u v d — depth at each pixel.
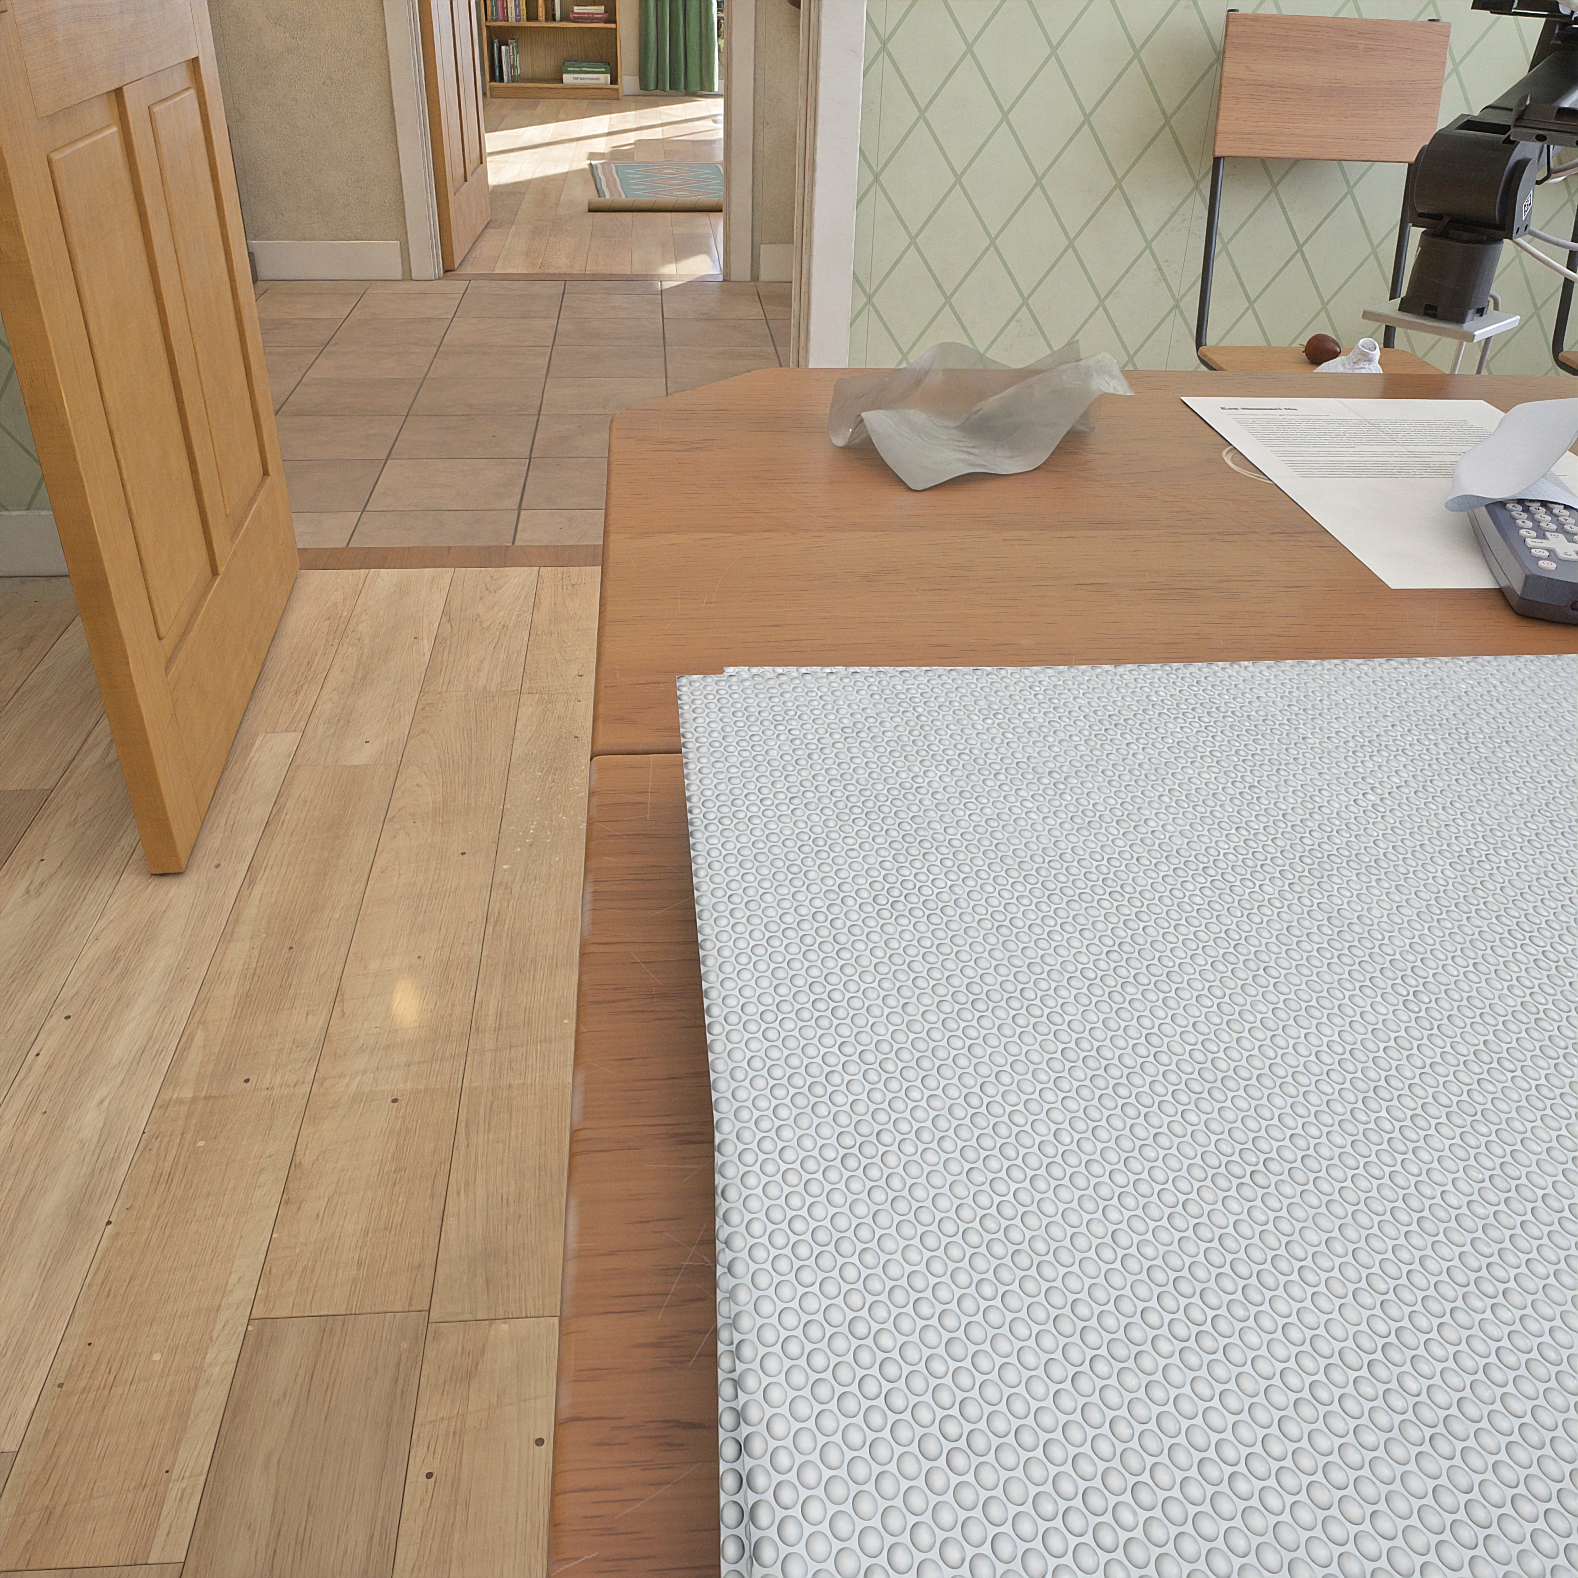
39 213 1.290
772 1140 0.271
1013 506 0.705
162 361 1.676
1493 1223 0.258
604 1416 0.271
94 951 1.534
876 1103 0.281
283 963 1.527
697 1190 0.321
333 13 3.917
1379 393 0.908
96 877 1.649
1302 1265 0.249
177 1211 1.232
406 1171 1.281
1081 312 2.305
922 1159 0.268
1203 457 0.781
